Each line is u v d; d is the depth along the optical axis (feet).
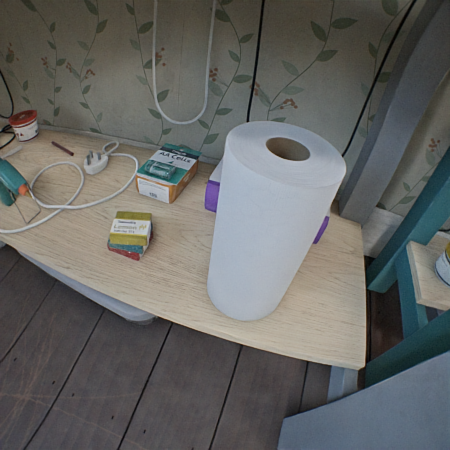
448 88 1.348
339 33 1.367
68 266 1.265
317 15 1.334
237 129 0.838
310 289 1.347
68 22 1.720
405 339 1.333
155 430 1.284
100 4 1.581
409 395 0.542
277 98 1.808
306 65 1.585
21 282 1.803
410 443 0.498
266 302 1.088
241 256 0.903
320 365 1.675
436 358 0.504
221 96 1.915
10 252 1.971
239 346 1.743
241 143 0.776
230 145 0.761
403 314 1.497
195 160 1.755
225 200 0.840
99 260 1.321
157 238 1.470
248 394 1.510
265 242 0.820
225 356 1.683
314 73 1.605
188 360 1.635
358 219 1.733
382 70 1.427
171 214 1.607
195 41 1.665
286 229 0.774
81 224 1.469
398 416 0.551
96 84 2.082
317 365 1.674
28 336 1.529
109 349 1.601
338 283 1.388
